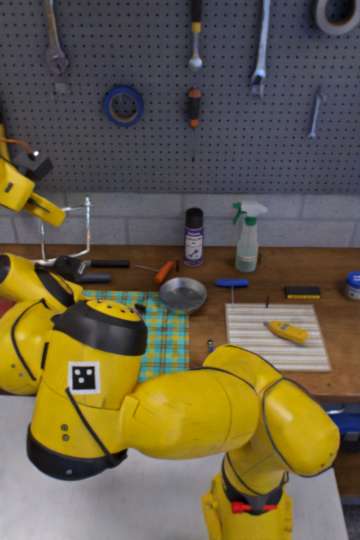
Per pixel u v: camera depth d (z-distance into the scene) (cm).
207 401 57.2
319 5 118.7
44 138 148.3
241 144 148.1
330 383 127.1
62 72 135.8
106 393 54.1
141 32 128.8
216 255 170.5
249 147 148.6
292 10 124.7
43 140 148.7
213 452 60.1
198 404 56.0
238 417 61.2
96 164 153.4
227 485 88.5
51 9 124.2
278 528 87.7
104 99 140.3
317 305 150.4
